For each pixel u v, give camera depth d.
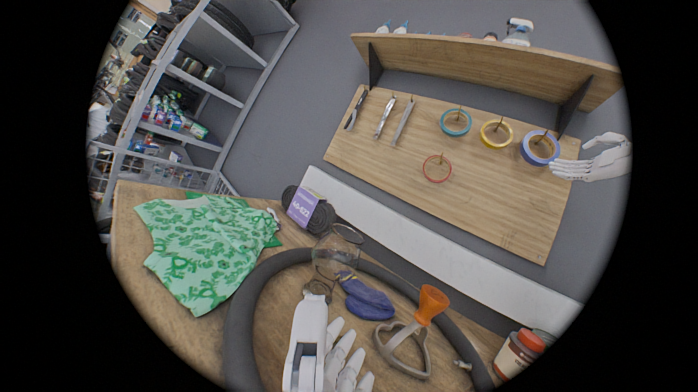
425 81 0.728
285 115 1.054
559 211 0.410
